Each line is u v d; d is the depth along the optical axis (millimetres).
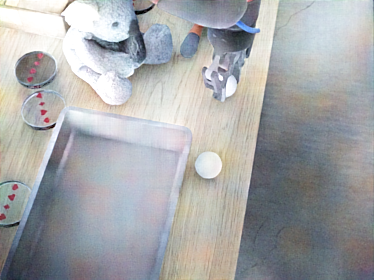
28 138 1128
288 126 2147
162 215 1047
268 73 2258
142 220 1043
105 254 1015
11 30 1252
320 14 2391
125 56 1148
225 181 1080
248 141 1119
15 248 966
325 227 1963
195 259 1012
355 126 2143
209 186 1076
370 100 2195
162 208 1053
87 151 1109
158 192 1068
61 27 1212
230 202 1060
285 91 2219
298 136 2127
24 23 1228
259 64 1202
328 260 1910
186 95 1169
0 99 1170
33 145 1120
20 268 992
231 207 1056
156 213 1049
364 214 1983
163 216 1046
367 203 2002
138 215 1048
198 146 1115
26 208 999
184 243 1025
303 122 2154
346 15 2387
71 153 1108
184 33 1242
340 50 2305
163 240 970
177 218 1047
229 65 1075
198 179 1083
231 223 1042
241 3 827
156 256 1011
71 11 1035
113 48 1151
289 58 2290
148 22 1258
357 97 2202
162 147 1111
